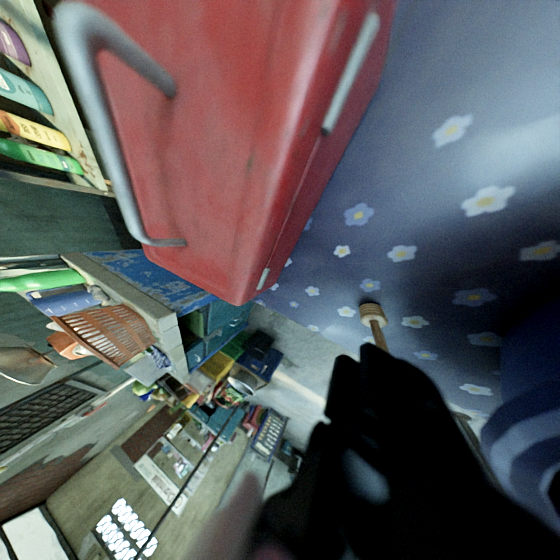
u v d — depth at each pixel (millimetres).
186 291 534
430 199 85
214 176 70
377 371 55
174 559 2365
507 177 70
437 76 65
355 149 88
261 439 2501
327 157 75
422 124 73
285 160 55
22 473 1720
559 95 56
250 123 53
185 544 2487
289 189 66
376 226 102
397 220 96
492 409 134
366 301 134
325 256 130
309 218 119
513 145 65
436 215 87
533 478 55
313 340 1260
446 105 67
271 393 2460
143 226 79
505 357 85
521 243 78
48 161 555
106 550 2302
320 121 53
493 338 106
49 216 764
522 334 80
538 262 79
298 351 1449
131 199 68
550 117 59
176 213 96
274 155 54
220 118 57
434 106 69
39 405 1359
